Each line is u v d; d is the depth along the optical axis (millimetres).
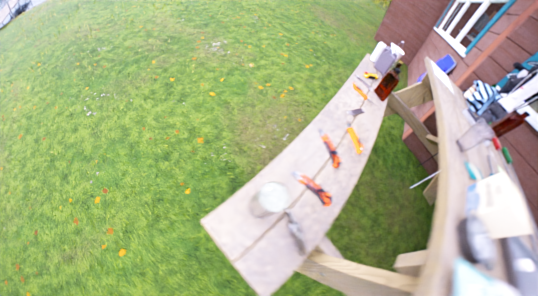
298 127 1158
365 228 714
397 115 1202
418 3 1156
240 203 489
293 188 503
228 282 671
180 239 802
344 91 752
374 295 202
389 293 161
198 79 1425
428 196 660
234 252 412
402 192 779
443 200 148
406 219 658
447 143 210
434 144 538
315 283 605
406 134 998
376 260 579
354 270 280
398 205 735
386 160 946
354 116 658
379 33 2125
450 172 164
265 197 394
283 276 360
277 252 401
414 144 912
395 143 1023
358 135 599
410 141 949
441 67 641
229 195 923
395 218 691
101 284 656
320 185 499
